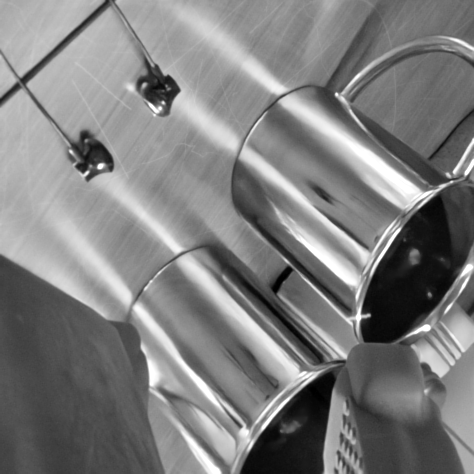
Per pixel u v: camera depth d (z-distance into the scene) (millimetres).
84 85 362
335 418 187
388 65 445
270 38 421
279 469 456
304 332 423
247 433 388
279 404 384
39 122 355
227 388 401
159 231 432
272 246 446
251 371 400
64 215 387
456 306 632
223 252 462
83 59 355
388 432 174
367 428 174
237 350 408
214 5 388
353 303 397
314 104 440
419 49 435
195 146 422
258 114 441
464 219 443
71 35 345
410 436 176
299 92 447
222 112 423
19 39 332
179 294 434
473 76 560
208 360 410
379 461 166
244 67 419
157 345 429
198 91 406
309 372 393
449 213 450
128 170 400
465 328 632
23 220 373
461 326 631
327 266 406
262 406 389
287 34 428
